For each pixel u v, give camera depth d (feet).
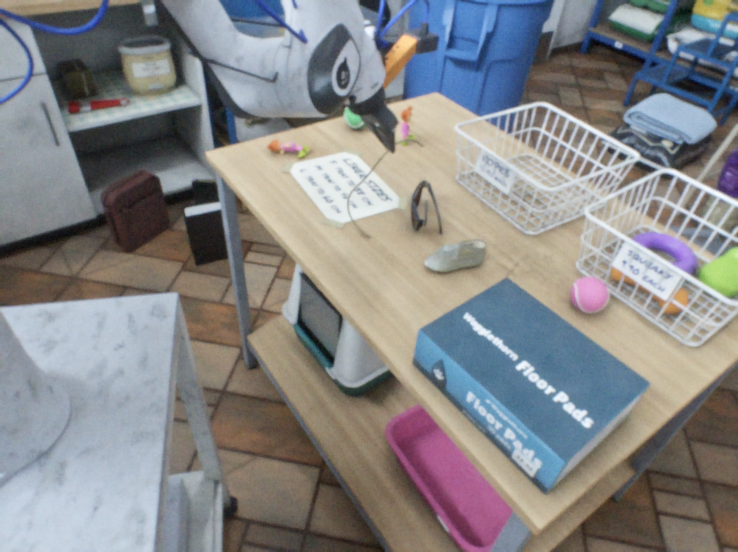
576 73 12.428
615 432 2.389
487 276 3.114
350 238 3.295
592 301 2.810
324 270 3.063
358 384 4.466
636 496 4.849
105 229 7.165
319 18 2.032
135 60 6.520
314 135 4.231
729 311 2.998
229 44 2.097
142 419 2.246
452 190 3.768
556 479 2.086
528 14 7.090
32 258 6.659
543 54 12.694
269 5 7.326
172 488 3.583
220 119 8.071
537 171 4.037
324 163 3.917
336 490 4.713
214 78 2.164
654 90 11.578
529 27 7.251
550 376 2.271
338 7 2.084
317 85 2.025
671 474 5.032
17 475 2.037
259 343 5.178
